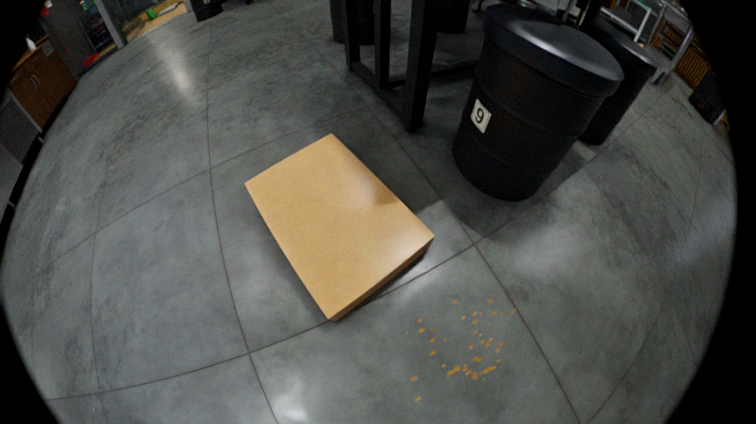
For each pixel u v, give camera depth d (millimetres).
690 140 876
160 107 1030
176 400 396
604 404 328
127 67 1576
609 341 416
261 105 931
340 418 405
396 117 851
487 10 402
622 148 782
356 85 967
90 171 832
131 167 809
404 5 1608
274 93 970
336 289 475
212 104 974
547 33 331
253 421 393
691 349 296
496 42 393
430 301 533
